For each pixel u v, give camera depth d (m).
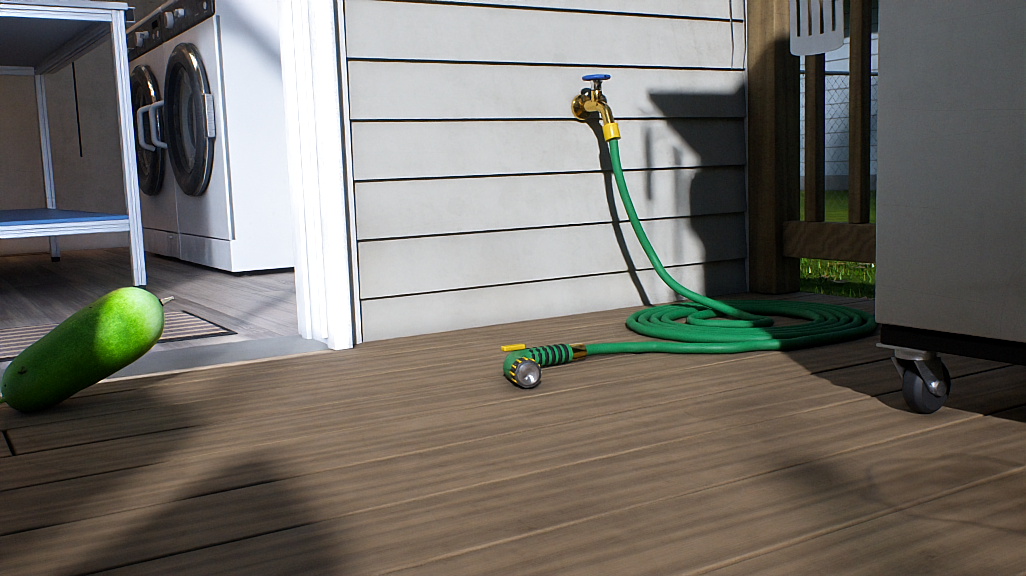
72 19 2.770
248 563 0.839
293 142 1.906
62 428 1.327
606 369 1.580
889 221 1.189
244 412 1.379
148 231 4.288
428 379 1.553
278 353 1.819
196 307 2.534
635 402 1.353
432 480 1.046
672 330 1.809
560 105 2.116
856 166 2.165
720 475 1.027
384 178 1.916
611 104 2.187
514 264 2.092
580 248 2.180
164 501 1.012
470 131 2.014
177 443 1.231
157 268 3.714
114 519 0.962
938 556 0.801
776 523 0.885
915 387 1.216
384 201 1.927
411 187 1.957
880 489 0.965
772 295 2.365
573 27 2.122
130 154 2.890
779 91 2.317
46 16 2.734
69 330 1.445
